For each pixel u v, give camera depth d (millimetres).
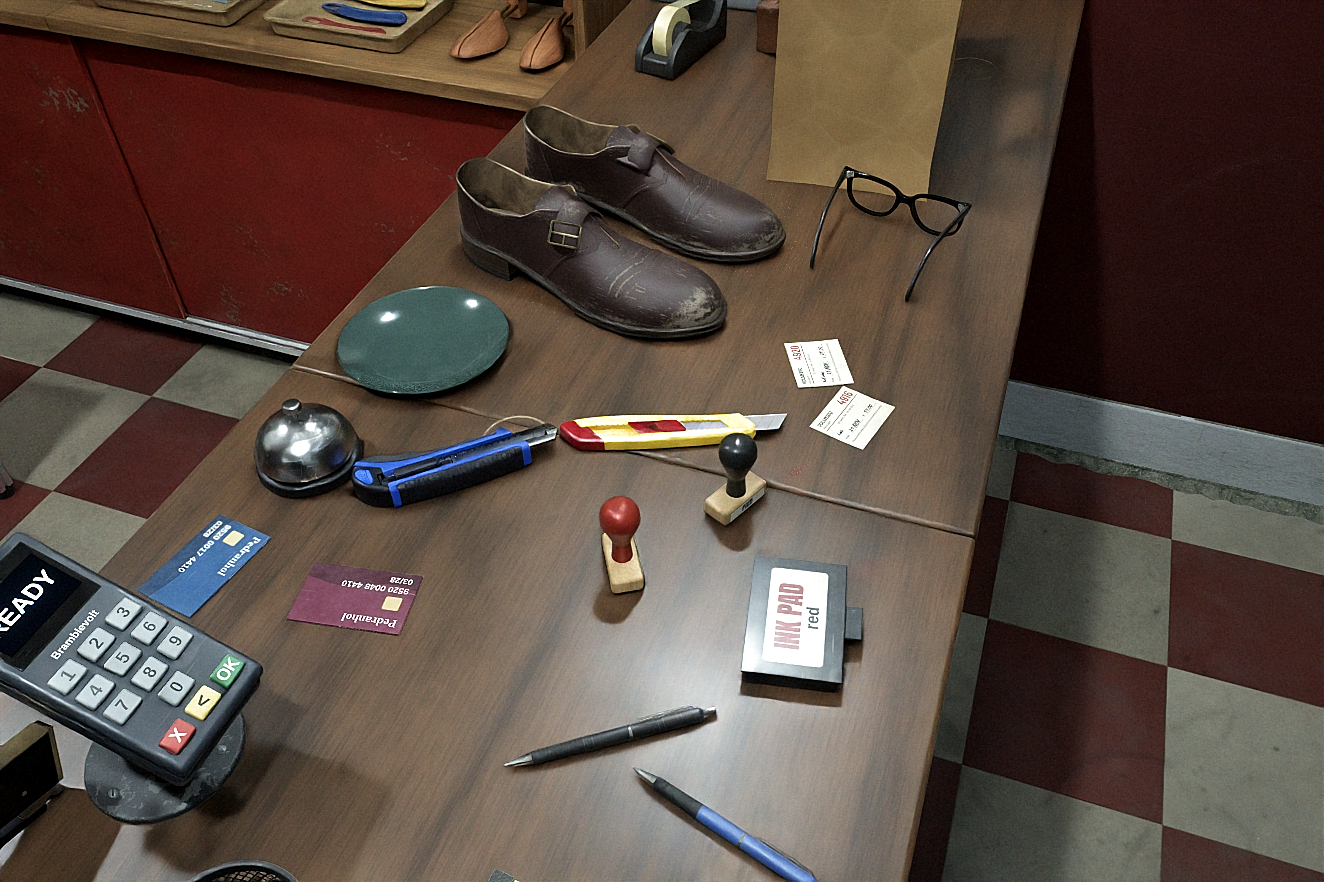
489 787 677
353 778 683
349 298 2156
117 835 657
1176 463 2102
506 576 798
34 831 660
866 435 900
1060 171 1799
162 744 595
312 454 839
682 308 974
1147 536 2021
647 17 1507
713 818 651
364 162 1899
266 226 2097
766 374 958
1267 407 1964
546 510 845
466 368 959
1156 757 1696
